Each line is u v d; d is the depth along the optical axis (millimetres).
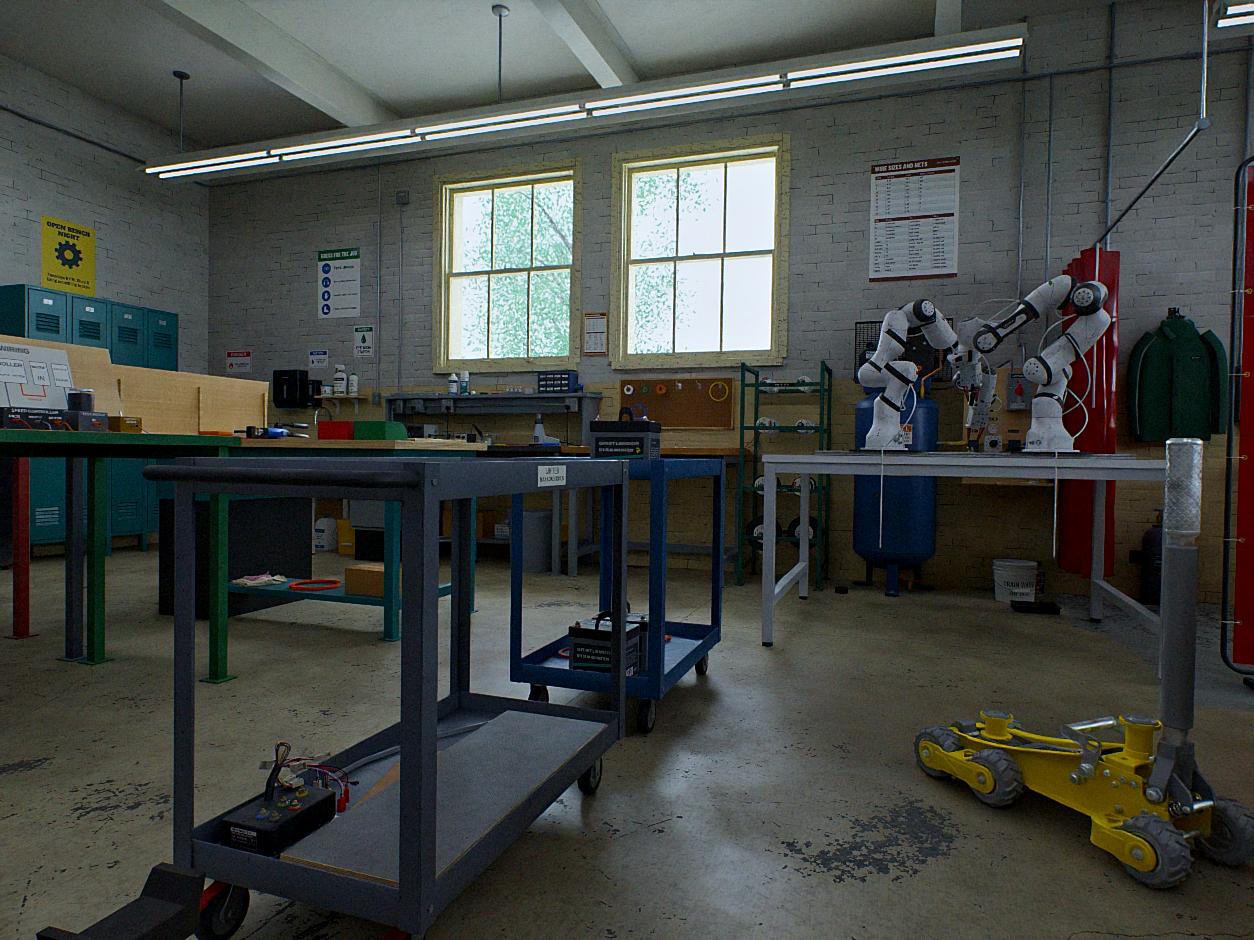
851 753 2252
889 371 3361
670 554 5881
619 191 5980
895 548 4813
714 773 2096
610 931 1397
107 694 2687
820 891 1536
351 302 6834
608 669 2426
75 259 6210
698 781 2044
